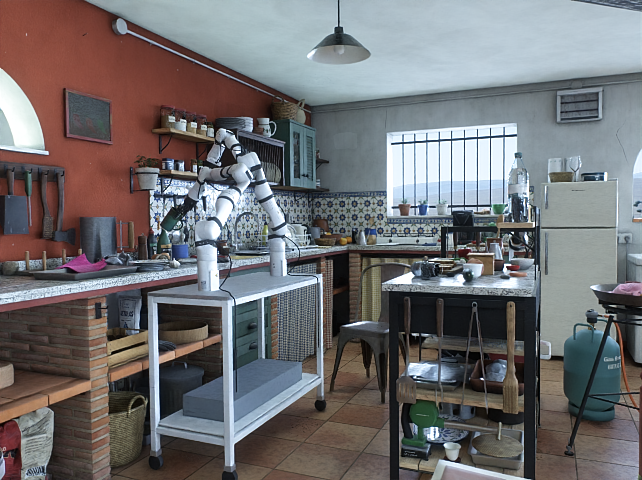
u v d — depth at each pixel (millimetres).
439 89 5130
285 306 4030
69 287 2090
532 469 2009
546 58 4172
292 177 4739
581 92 4701
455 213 4948
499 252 2837
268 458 2624
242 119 4075
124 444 2545
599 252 4205
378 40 3714
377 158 5549
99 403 2331
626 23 3439
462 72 4545
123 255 2801
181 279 2745
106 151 3149
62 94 2863
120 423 2514
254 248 4440
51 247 2806
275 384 2878
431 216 5337
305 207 5693
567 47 3909
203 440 2394
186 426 2468
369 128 5571
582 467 2495
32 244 2703
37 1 2721
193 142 3916
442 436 2431
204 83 4036
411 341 5118
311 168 5141
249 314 3482
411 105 5388
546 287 4367
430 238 4946
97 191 3089
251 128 4269
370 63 4257
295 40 3697
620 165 4684
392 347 2205
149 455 2672
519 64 4327
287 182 4713
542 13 3256
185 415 2602
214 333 3203
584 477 2398
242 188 2741
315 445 2770
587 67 4433
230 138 3156
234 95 4420
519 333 2012
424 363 2518
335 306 5800
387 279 3885
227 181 4154
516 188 2399
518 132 5002
